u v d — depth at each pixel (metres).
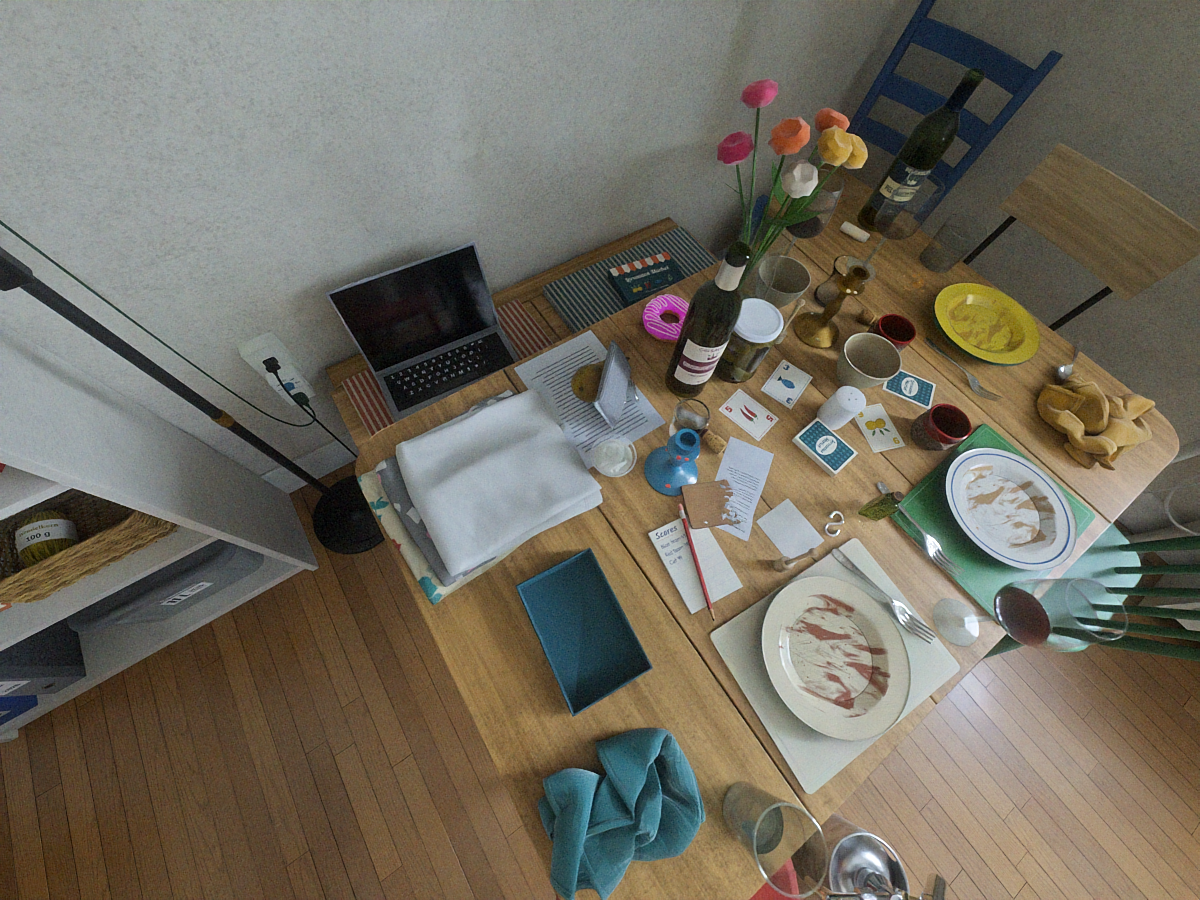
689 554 0.690
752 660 0.629
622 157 1.183
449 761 1.183
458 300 1.074
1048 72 1.156
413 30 0.736
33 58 0.549
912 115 1.505
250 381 1.074
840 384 0.845
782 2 1.090
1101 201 1.072
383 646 1.291
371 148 0.835
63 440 0.708
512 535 0.669
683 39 1.019
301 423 1.272
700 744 0.589
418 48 0.759
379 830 1.116
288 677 1.247
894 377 0.855
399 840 1.109
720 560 0.688
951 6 1.302
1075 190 1.099
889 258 0.998
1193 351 1.234
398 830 1.118
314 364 1.141
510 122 0.944
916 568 0.702
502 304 1.273
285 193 0.813
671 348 0.862
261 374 1.033
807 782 0.571
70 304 0.601
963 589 0.688
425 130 0.864
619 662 0.623
